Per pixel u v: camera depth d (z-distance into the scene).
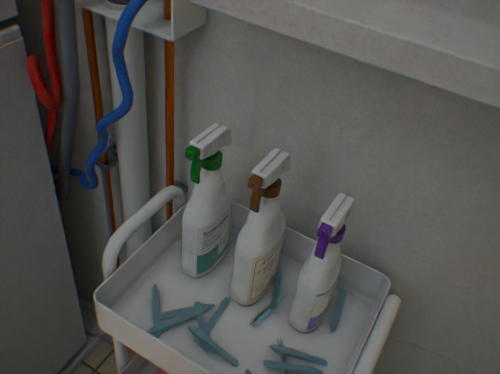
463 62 0.482
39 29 0.979
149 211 0.792
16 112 0.880
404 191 0.747
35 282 1.123
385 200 0.774
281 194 0.883
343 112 0.727
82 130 1.090
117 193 1.155
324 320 0.818
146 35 0.843
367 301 0.855
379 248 0.834
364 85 0.687
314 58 0.704
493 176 0.662
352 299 0.855
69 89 0.820
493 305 0.777
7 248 1.000
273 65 0.745
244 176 0.907
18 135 0.906
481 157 0.657
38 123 0.936
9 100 0.856
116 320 0.716
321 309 0.763
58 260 1.166
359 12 0.535
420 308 0.860
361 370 0.624
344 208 0.661
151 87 0.905
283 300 0.839
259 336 0.784
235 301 0.822
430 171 0.706
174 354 0.678
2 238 0.976
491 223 0.701
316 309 0.751
